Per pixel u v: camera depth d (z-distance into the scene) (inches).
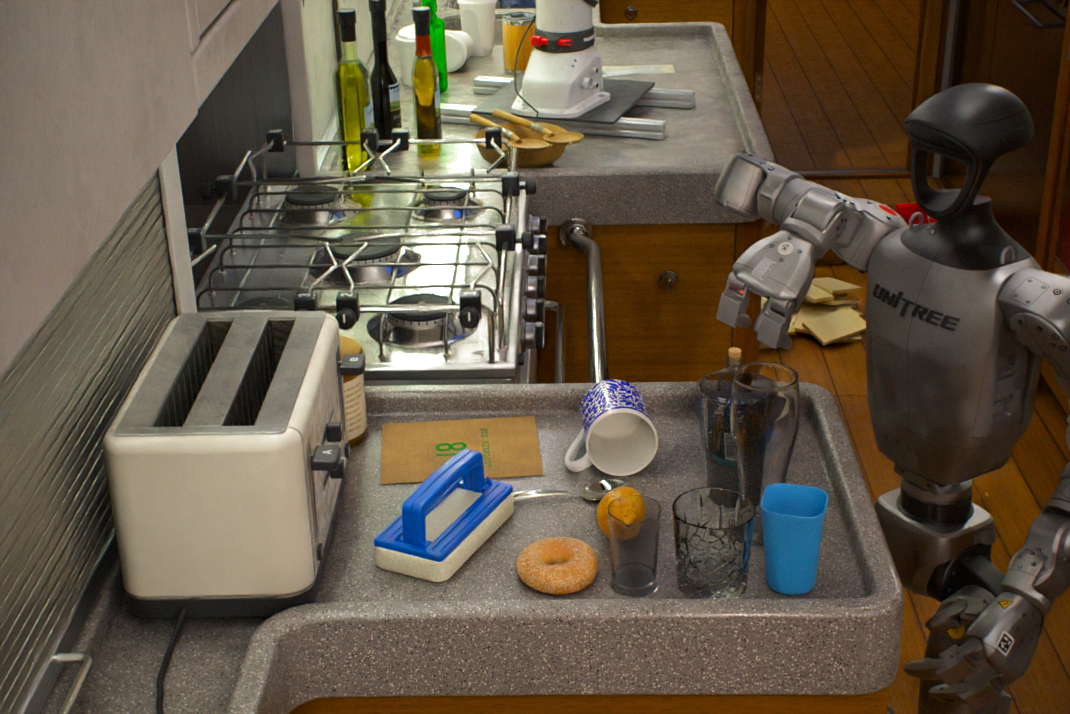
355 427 75.75
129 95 39.65
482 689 62.45
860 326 172.49
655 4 178.78
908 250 76.13
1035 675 118.45
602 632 61.21
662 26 147.87
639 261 112.71
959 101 71.48
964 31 186.54
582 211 110.59
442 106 125.10
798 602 61.21
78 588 60.74
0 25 31.04
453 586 64.89
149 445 59.20
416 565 65.10
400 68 140.67
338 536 68.68
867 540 65.18
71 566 59.93
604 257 112.64
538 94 121.25
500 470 73.49
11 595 53.78
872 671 61.82
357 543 68.12
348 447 70.77
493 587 64.74
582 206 110.43
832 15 278.20
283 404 61.44
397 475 73.29
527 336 89.33
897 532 81.09
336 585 65.20
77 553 60.63
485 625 61.19
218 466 59.37
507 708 63.53
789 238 71.67
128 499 60.06
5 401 53.41
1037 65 157.95
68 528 59.67
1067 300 71.00
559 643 61.47
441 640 61.52
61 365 58.98
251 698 56.66
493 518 68.06
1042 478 144.71
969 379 74.16
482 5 141.27
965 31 186.07
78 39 35.76
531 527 68.94
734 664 61.69
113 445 59.35
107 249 64.87
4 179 31.00
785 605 61.04
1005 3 169.39
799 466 73.33
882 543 64.97
